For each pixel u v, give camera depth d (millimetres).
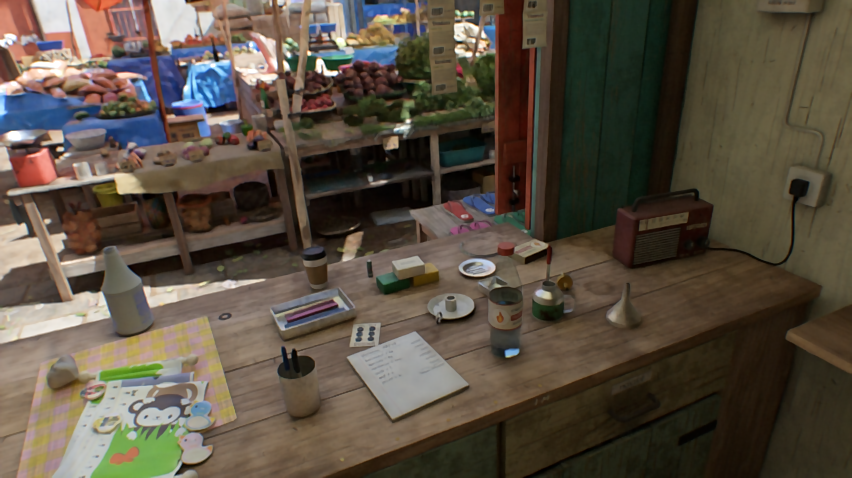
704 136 1605
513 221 2493
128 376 1105
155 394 1061
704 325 1204
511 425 1028
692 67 1591
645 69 1604
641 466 1287
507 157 1725
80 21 11550
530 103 1531
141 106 4876
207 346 1221
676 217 1425
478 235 1697
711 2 1491
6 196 3000
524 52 1626
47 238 3089
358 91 4166
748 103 1457
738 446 1507
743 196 1531
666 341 1158
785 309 1295
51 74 5060
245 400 1054
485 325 1247
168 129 5183
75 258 3286
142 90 5711
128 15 11974
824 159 1311
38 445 969
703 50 1546
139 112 4833
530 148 1583
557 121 1480
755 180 1487
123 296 1230
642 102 1648
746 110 1466
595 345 1158
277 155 3430
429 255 1586
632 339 1171
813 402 1474
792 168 1353
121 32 12037
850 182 1269
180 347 1222
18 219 3157
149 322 1295
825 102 1280
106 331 1301
